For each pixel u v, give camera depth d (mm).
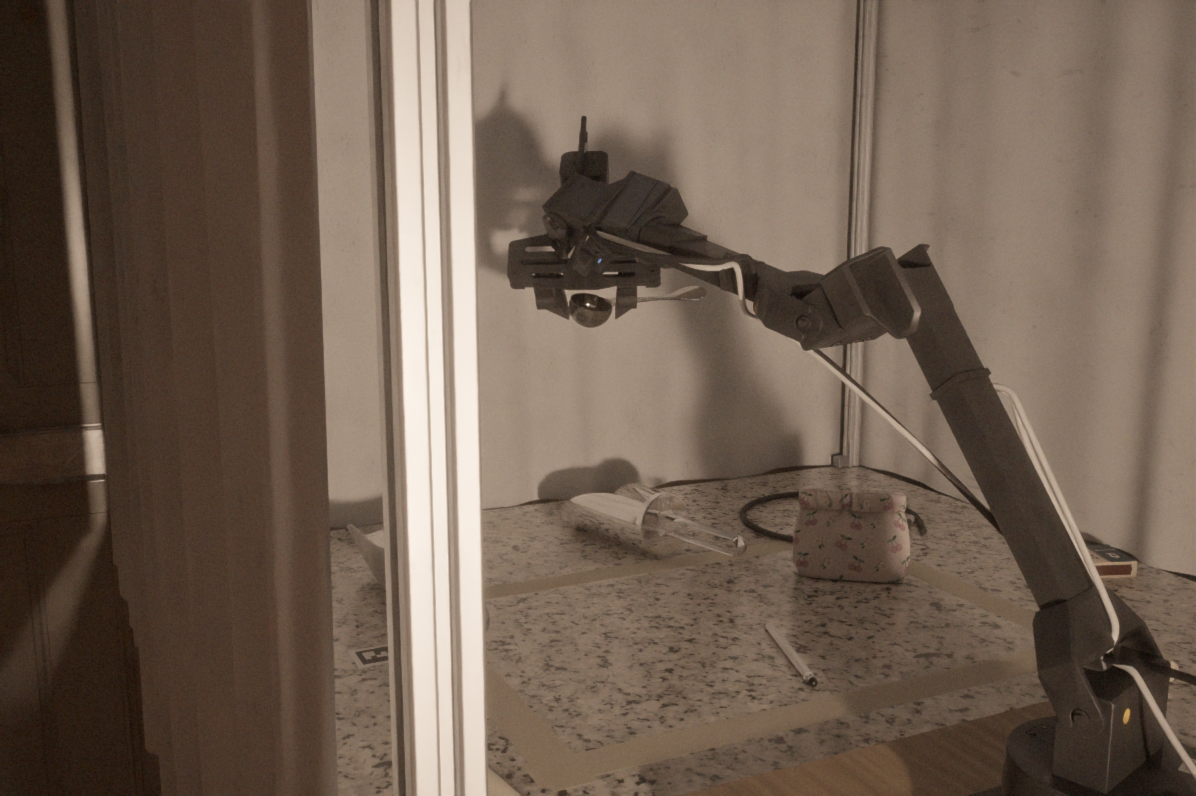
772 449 1857
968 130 1616
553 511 1628
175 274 469
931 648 1145
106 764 1849
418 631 275
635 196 971
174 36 448
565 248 1043
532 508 1644
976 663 1108
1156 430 1370
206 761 507
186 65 448
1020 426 800
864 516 1332
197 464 480
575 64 1600
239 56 363
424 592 274
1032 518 733
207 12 381
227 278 390
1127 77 1375
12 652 1774
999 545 1470
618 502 1438
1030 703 1023
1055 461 1534
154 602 776
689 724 985
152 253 617
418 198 258
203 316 466
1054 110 1491
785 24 1732
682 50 1665
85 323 1729
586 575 1361
